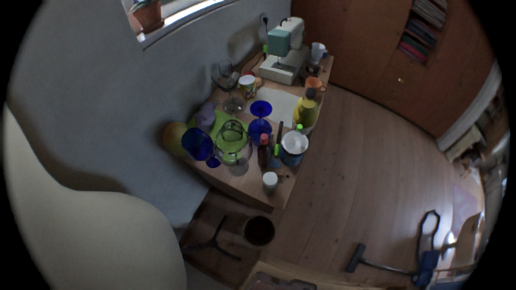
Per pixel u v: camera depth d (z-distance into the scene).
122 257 0.149
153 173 0.600
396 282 0.613
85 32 0.154
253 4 0.745
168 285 0.203
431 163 1.197
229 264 0.956
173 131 0.543
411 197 1.055
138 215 0.257
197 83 0.673
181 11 0.506
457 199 0.789
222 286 0.777
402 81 1.202
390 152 1.352
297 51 0.872
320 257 0.941
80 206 0.128
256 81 0.776
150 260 0.203
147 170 0.561
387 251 0.841
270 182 0.417
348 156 1.373
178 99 0.604
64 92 0.167
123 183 0.448
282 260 0.909
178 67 0.530
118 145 0.398
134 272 0.151
